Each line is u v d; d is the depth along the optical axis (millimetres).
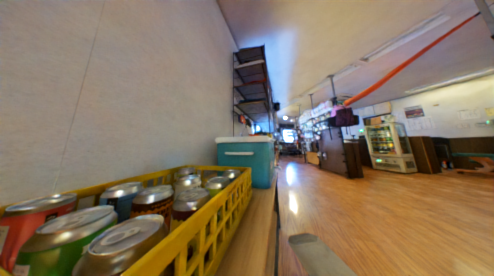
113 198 220
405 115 3103
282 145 5705
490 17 795
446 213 888
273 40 1405
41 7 235
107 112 314
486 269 493
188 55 629
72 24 270
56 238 115
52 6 247
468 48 1559
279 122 6314
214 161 796
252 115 1504
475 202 1046
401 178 1790
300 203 1065
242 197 310
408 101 3062
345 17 1160
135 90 381
